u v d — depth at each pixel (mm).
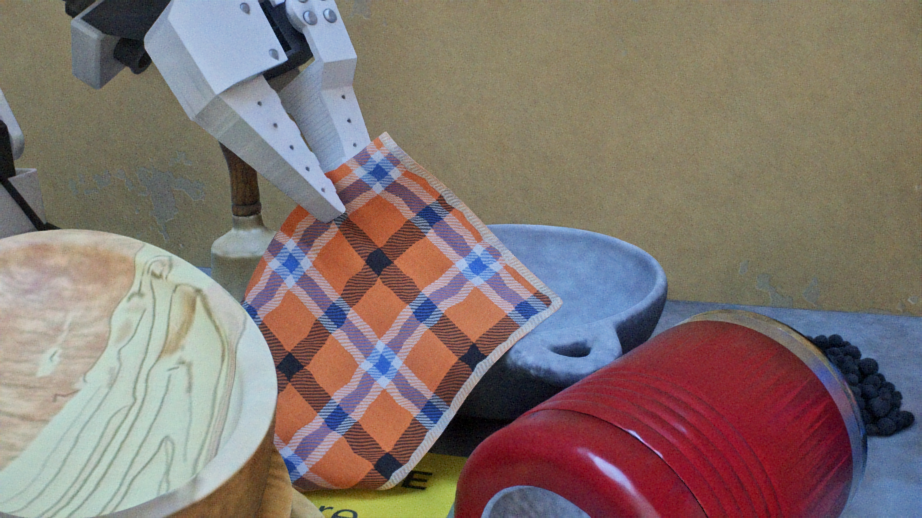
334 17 334
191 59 302
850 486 258
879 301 490
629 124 495
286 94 349
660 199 505
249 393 232
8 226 396
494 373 328
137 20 342
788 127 472
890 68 448
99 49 359
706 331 270
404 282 337
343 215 343
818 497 238
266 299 342
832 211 481
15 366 289
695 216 503
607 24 480
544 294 330
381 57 521
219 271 470
